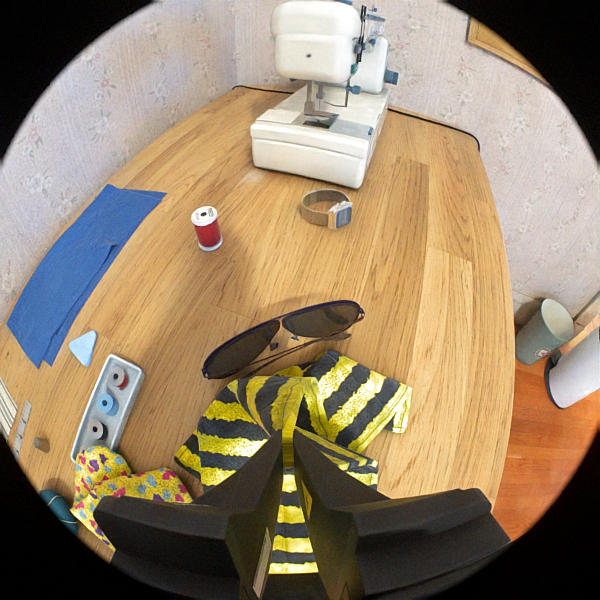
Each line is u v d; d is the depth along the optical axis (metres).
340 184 0.413
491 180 0.738
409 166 0.477
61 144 0.326
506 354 0.281
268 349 0.284
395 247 0.362
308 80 0.330
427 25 0.438
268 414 0.132
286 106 0.419
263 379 0.187
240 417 0.221
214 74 0.645
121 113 0.431
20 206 0.289
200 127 0.554
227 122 0.563
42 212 0.345
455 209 0.416
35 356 0.255
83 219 0.385
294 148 0.386
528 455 0.800
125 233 0.366
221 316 0.302
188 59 0.518
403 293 0.324
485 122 0.602
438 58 0.512
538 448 0.808
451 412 0.248
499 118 0.567
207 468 0.203
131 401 0.238
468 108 0.595
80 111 0.329
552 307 0.927
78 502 0.163
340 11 0.208
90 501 0.158
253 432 0.217
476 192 0.453
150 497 0.172
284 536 0.177
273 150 0.399
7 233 0.276
